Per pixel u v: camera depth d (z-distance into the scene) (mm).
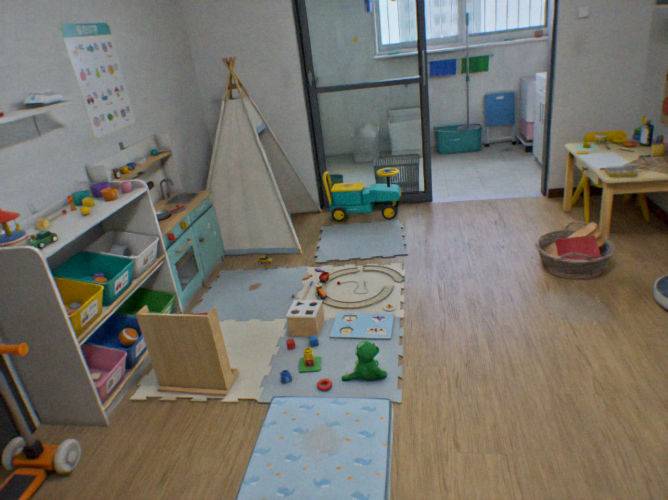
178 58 3512
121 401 2173
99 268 2332
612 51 3264
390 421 1789
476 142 5088
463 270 2868
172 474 1769
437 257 3059
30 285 1788
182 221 2833
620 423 1731
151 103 3123
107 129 2662
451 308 2522
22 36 2115
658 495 1472
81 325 1948
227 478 1723
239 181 3372
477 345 2223
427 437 1779
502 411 1848
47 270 1751
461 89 5189
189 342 2048
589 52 3288
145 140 2996
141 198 2446
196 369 2104
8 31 2043
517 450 1680
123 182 2393
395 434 1810
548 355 2103
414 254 3136
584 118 3461
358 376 2077
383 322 2448
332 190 3750
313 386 2092
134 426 2018
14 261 1754
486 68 4985
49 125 2245
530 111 4730
